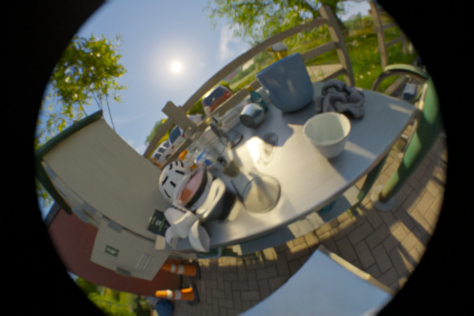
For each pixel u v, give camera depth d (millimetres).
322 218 486
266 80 259
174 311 497
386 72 243
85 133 251
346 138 109
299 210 147
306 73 222
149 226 265
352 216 511
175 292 569
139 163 553
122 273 208
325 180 147
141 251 326
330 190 132
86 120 248
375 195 446
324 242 542
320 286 90
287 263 596
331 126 155
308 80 233
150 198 511
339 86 190
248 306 435
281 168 223
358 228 430
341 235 490
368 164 105
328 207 460
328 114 148
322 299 68
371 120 127
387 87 544
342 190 124
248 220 191
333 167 149
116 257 228
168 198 400
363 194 333
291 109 301
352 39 2075
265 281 564
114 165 388
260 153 298
